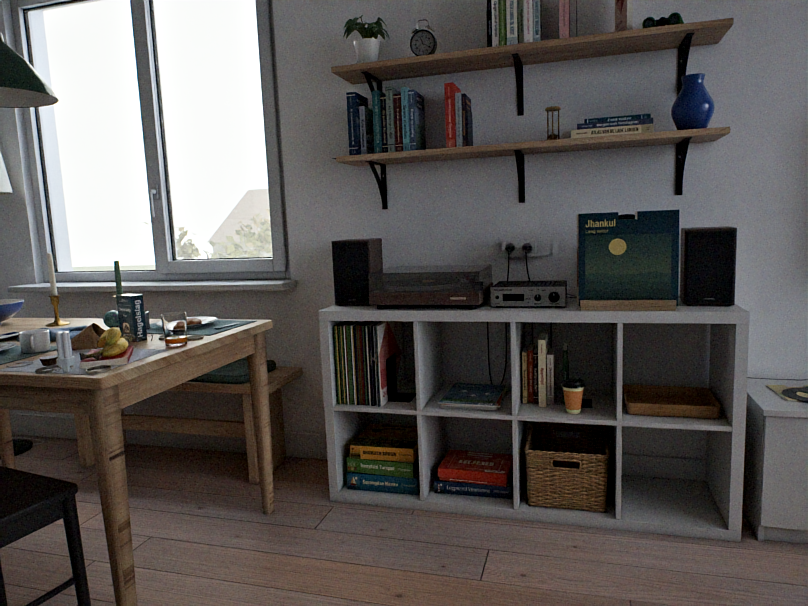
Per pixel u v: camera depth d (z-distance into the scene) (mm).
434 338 2440
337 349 2328
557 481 2160
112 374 1480
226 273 2897
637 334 2358
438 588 1795
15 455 3032
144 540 2146
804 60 2072
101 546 2117
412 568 1905
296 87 2613
